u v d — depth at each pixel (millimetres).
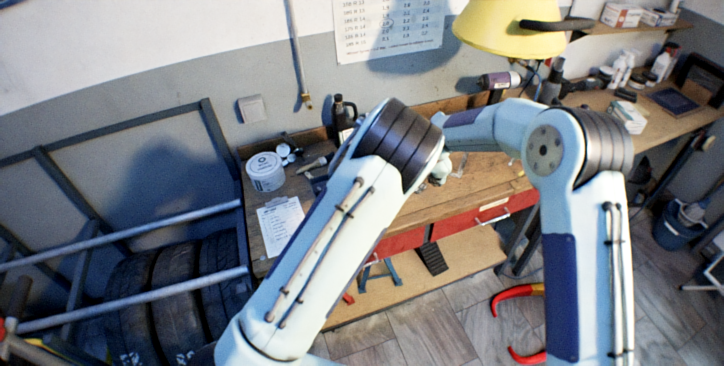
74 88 870
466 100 1482
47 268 1225
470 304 1676
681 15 1580
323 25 1052
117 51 861
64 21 745
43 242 1169
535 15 651
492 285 1749
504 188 1133
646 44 1668
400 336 1570
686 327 1452
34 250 1174
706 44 1493
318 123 1311
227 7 907
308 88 1191
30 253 1143
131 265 1132
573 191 314
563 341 294
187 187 1283
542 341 1504
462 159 1250
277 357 338
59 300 1421
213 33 942
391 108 365
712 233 1627
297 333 345
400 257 1663
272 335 339
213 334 1040
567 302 295
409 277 1578
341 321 1433
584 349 277
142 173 1161
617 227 289
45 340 735
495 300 1631
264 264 938
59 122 912
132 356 965
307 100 1141
